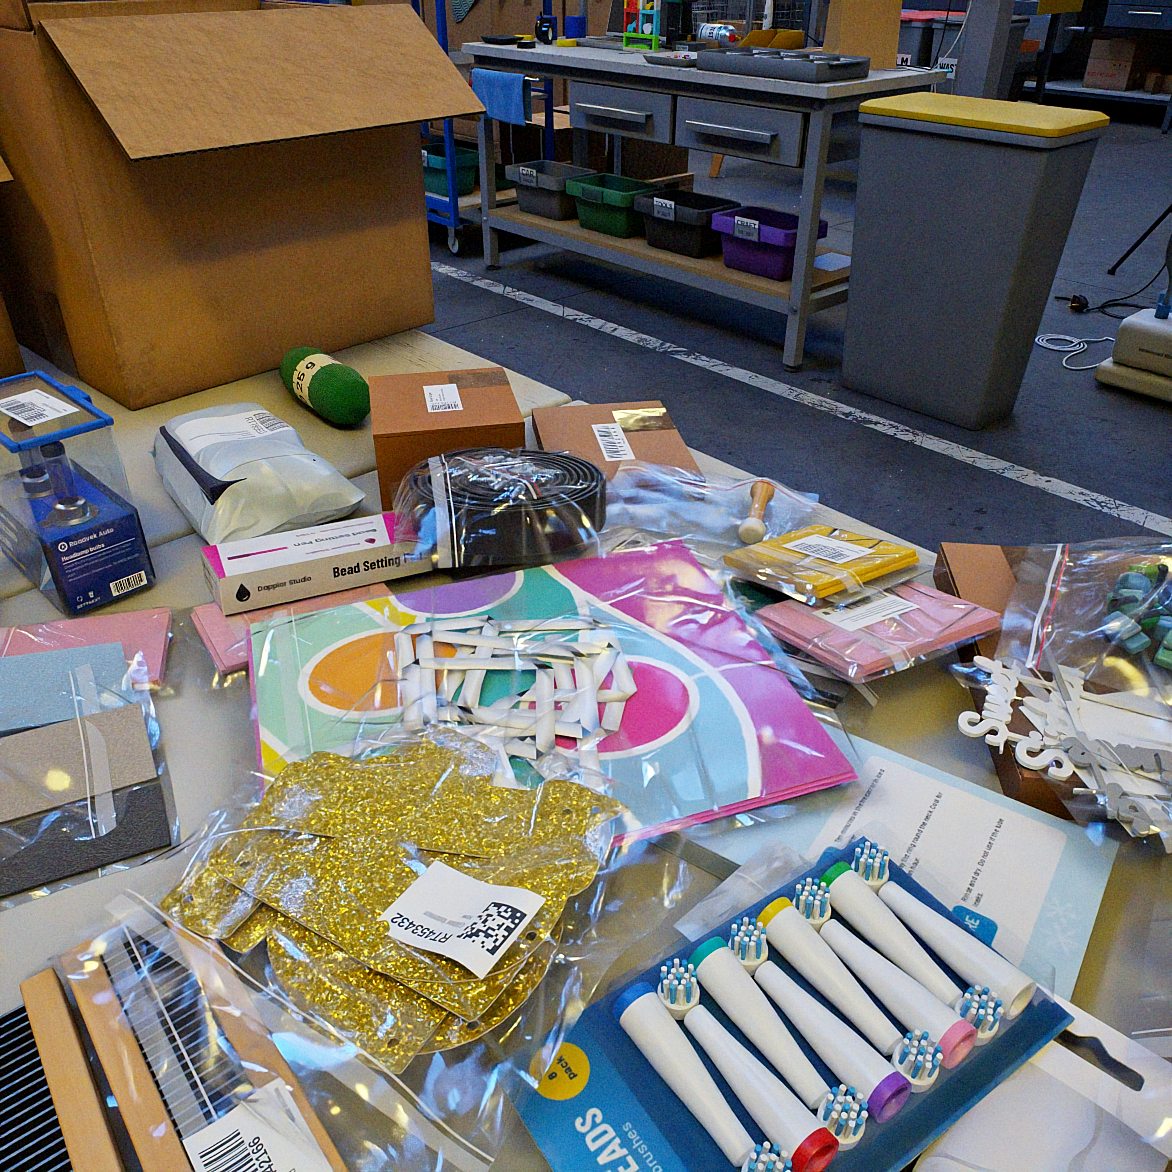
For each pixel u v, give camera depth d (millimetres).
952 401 2554
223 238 771
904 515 2171
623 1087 305
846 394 2748
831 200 4793
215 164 745
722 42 3112
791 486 2283
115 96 630
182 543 605
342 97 725
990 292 2363
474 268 3771
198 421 644
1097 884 374
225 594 509
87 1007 327
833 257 3107
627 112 2932
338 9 764
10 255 821
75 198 687
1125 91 6769
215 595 523
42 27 629
